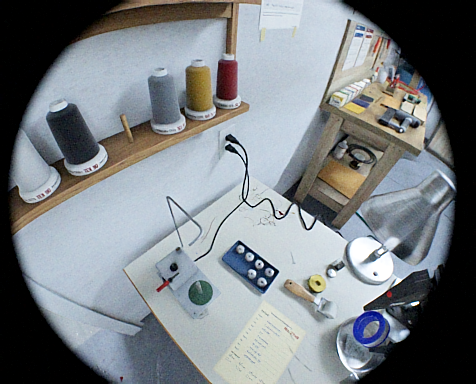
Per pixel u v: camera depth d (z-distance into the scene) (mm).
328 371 413
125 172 445
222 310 506
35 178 240
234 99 462
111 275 613
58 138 249
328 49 802
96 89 303
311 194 1657
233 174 832
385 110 1129
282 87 720
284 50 598
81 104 299
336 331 477
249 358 434
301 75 768
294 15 525
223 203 743
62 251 423
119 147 346
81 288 537
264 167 1038
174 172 566
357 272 575
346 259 618
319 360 432
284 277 573
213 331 471
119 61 303
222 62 398
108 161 320
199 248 619
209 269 577
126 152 337
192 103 398
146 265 572
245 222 692
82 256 480
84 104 302
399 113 1031
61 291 479
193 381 906
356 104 1132
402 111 1024
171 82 326
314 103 1039
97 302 633
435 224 238
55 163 311
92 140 288
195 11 324
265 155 960
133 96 359
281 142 1012
